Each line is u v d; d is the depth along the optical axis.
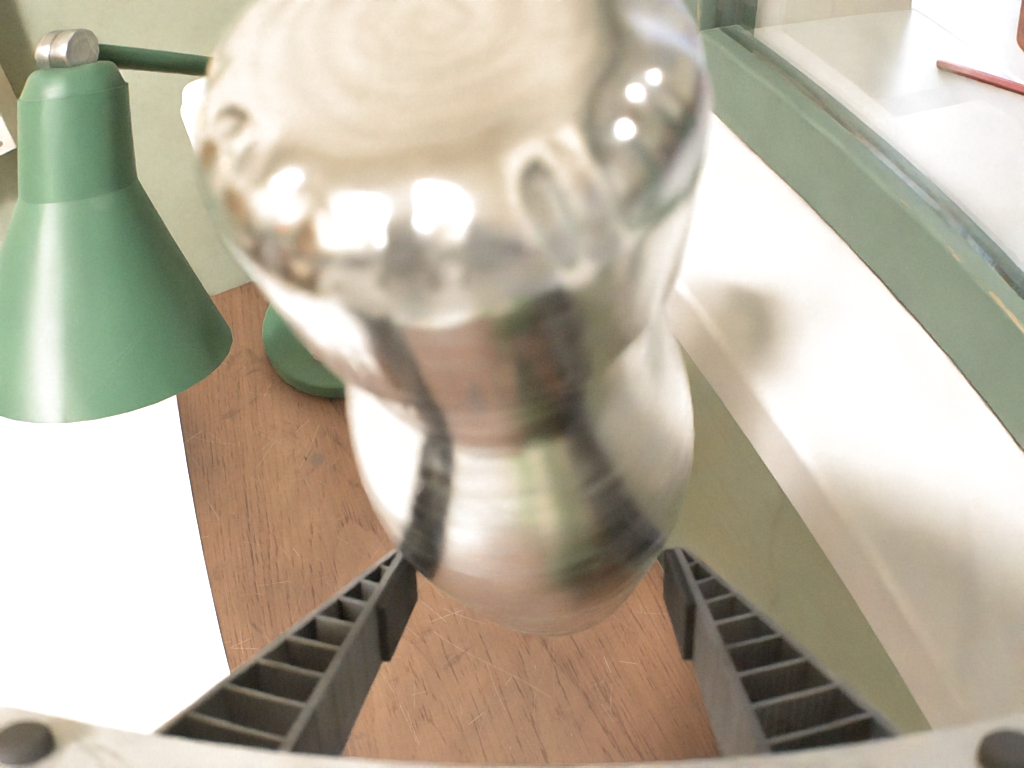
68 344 0.293
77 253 0.293
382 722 0.455
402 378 0.067
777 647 0.121
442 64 0.054
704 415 0.401
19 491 0.573
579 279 0.055
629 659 0.471
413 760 0.439
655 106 0.054
